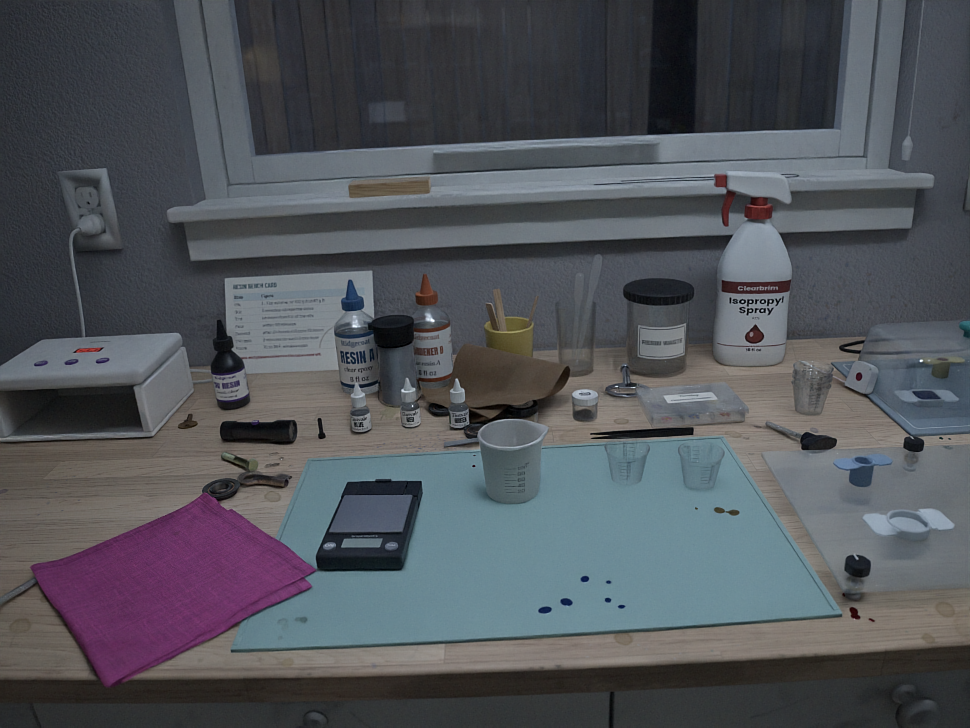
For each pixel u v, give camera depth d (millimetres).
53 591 622
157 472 827
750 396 939
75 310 1114
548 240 1064
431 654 549
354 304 967
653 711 593
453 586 618
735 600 584
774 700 590
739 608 575
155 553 674
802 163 1080
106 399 1006
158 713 596
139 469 835
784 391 947
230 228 1057
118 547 689
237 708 593
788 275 982
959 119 1013
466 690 539
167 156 1033
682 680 536
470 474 789
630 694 587
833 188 1019
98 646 555
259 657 552
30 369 893
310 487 779
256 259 1086
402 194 1034
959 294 1104
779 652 531
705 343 1133
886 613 561
